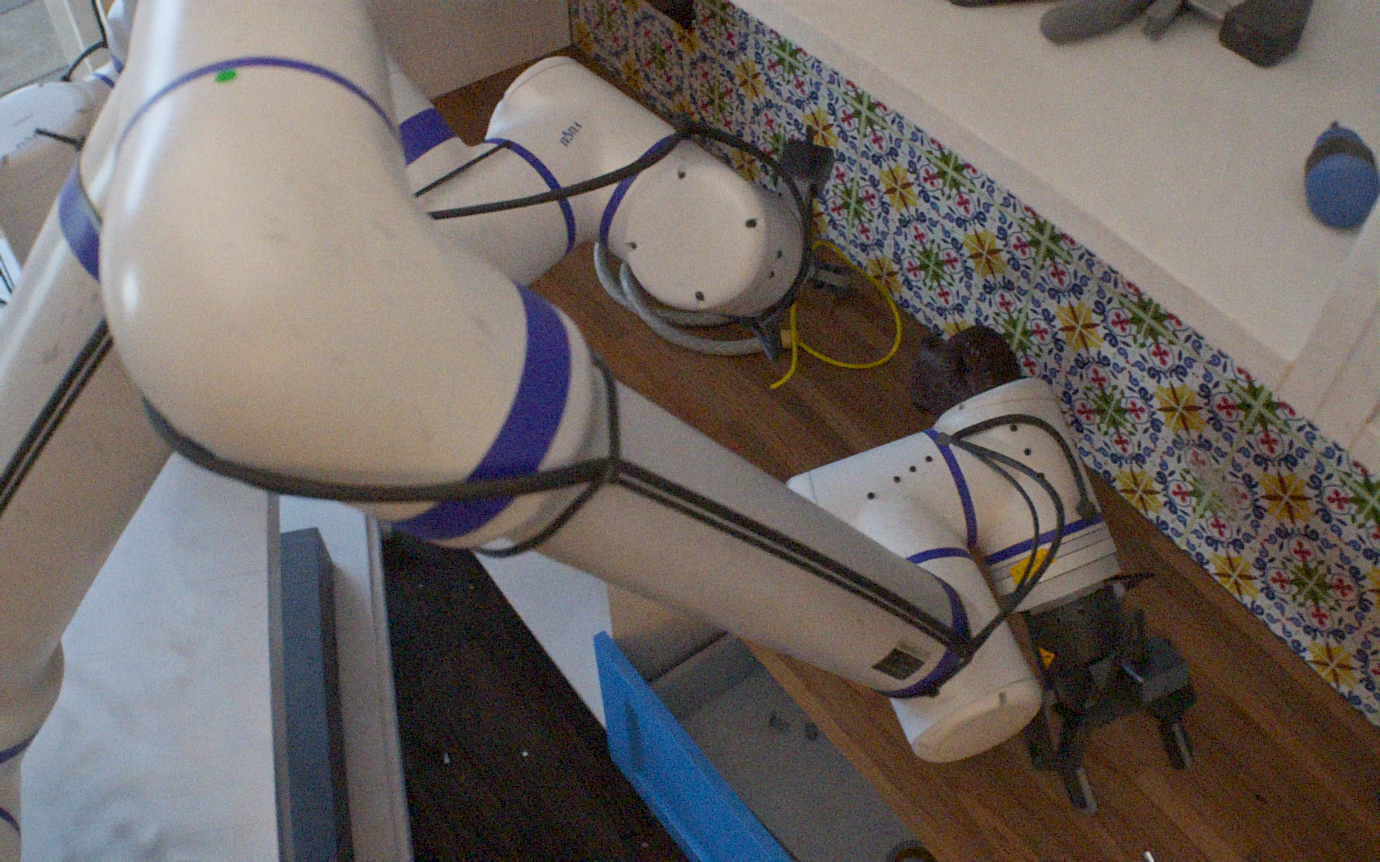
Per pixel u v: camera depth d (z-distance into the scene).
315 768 1.509
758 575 0.565
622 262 1.264
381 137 0.413
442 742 1.877
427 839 1.765
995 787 0.896
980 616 0.775
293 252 0.349
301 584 1.703
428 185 0.711
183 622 1.039
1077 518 0.841
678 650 1.633
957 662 0.737
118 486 0.554
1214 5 0.560
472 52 1.503
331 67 0.413
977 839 0.868
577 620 1.927
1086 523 0.841
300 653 1.625
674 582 0.538
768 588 0.574
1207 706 0.940
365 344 0.365
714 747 1.718
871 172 1.181
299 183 0.359
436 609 2.046
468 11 1.455
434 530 0.439
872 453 0.876
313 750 1.526
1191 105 0.522
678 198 0.753
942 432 0.864
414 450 0.396
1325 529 0.881
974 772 0.905
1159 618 0.999
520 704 1.928
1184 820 0.872
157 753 0.950
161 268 0.341
